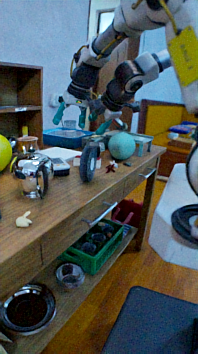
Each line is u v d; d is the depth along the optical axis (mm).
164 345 703
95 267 1083
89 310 1095
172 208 395
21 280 462
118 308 1119
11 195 580
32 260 481
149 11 275
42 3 1048
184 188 488
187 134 4127
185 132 3946
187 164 300
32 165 518
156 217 388
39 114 964
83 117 651
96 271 1112
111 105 562
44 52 1209
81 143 1106
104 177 750
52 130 1242
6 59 1005
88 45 465
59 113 612
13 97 977
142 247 1601
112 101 558
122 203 1853
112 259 1233
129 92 533
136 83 492
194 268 357
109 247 1217
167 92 3946
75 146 1066
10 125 1016
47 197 586
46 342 756
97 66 519
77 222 624
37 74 890
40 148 1027
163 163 2995
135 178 995
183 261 361
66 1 1191
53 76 1348
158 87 3373
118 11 340
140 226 1497
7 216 485
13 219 476
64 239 584
